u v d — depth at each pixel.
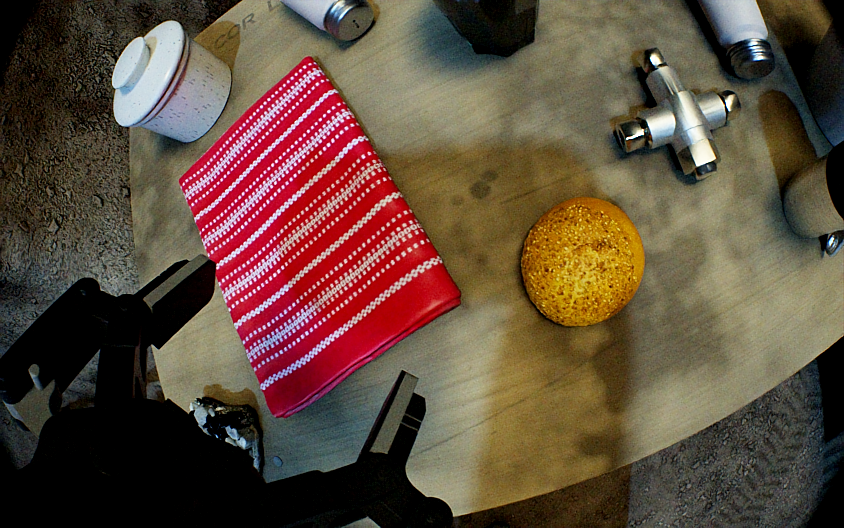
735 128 0.227
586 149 0.259
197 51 0.308
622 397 0.236
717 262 0.226
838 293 0.188
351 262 0.285
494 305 0.267
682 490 0.848
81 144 0.735
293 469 0.297
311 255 0.297
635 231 0.226
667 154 0.242
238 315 0.302
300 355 0.290
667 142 0.227
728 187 0.227
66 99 0.712
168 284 0.132
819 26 0.197
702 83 0.236
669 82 0.219
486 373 0.263
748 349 0.212
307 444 0.295
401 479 0.111
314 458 0.292
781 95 0.214
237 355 0.322
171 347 0.349
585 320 0.226
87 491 0.065
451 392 0.269
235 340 0.324
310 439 0.295
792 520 0.688
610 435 0.235
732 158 0.227
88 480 0.067
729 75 0.229
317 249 0.296
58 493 0.058
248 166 0.324
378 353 0.264
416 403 0.143
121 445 0.075
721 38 0.212
